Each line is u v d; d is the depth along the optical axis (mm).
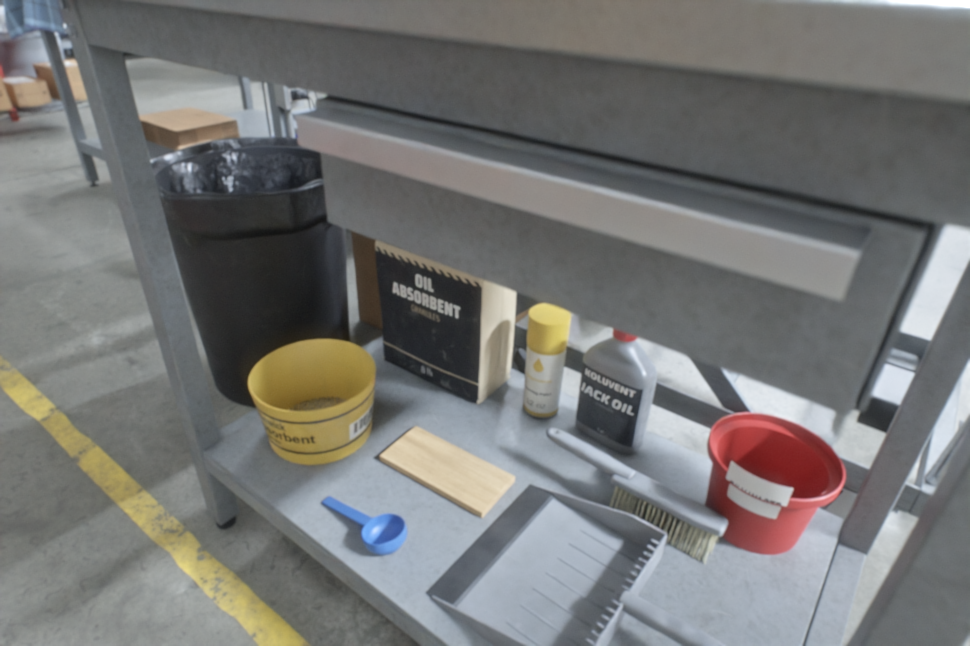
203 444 1006
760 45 256
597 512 884
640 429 989
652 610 715
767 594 798
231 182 1441
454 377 1120
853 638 408
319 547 862
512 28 323
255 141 1449
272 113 1662
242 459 990
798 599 792
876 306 295
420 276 1062
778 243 279
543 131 373
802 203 300
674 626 696
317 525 880
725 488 837
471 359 1077
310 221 1195
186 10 550
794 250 275
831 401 327
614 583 804
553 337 1000
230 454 999
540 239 404
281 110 1644
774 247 280
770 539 829
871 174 277
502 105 384
